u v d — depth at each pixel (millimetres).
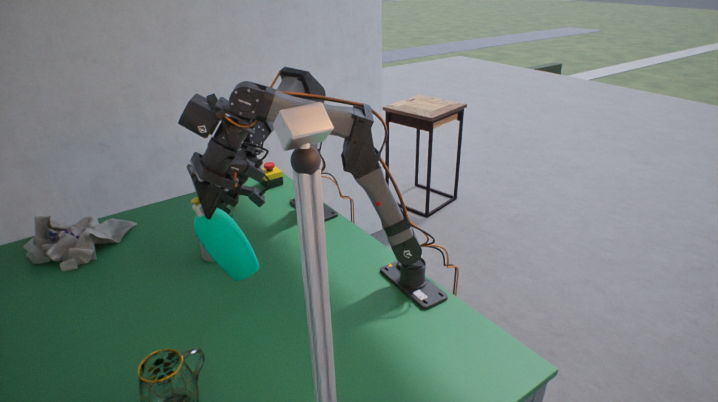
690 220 3070
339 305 1067
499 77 7109
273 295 1105
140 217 1472
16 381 876
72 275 1192
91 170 1911
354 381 868
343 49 2388
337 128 900
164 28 1871
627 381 1894
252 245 1308
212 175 880
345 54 2406
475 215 3207
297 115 385
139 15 1802
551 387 1883
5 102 1653
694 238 2867
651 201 3331
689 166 3889
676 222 3051
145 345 962
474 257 2747
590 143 4434
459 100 5935
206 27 1964
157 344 964
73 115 1798
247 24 2059
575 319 2243
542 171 3857
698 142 4409
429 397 831
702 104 5608
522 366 890
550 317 2262
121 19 1771
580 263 2663
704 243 2812
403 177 3810
